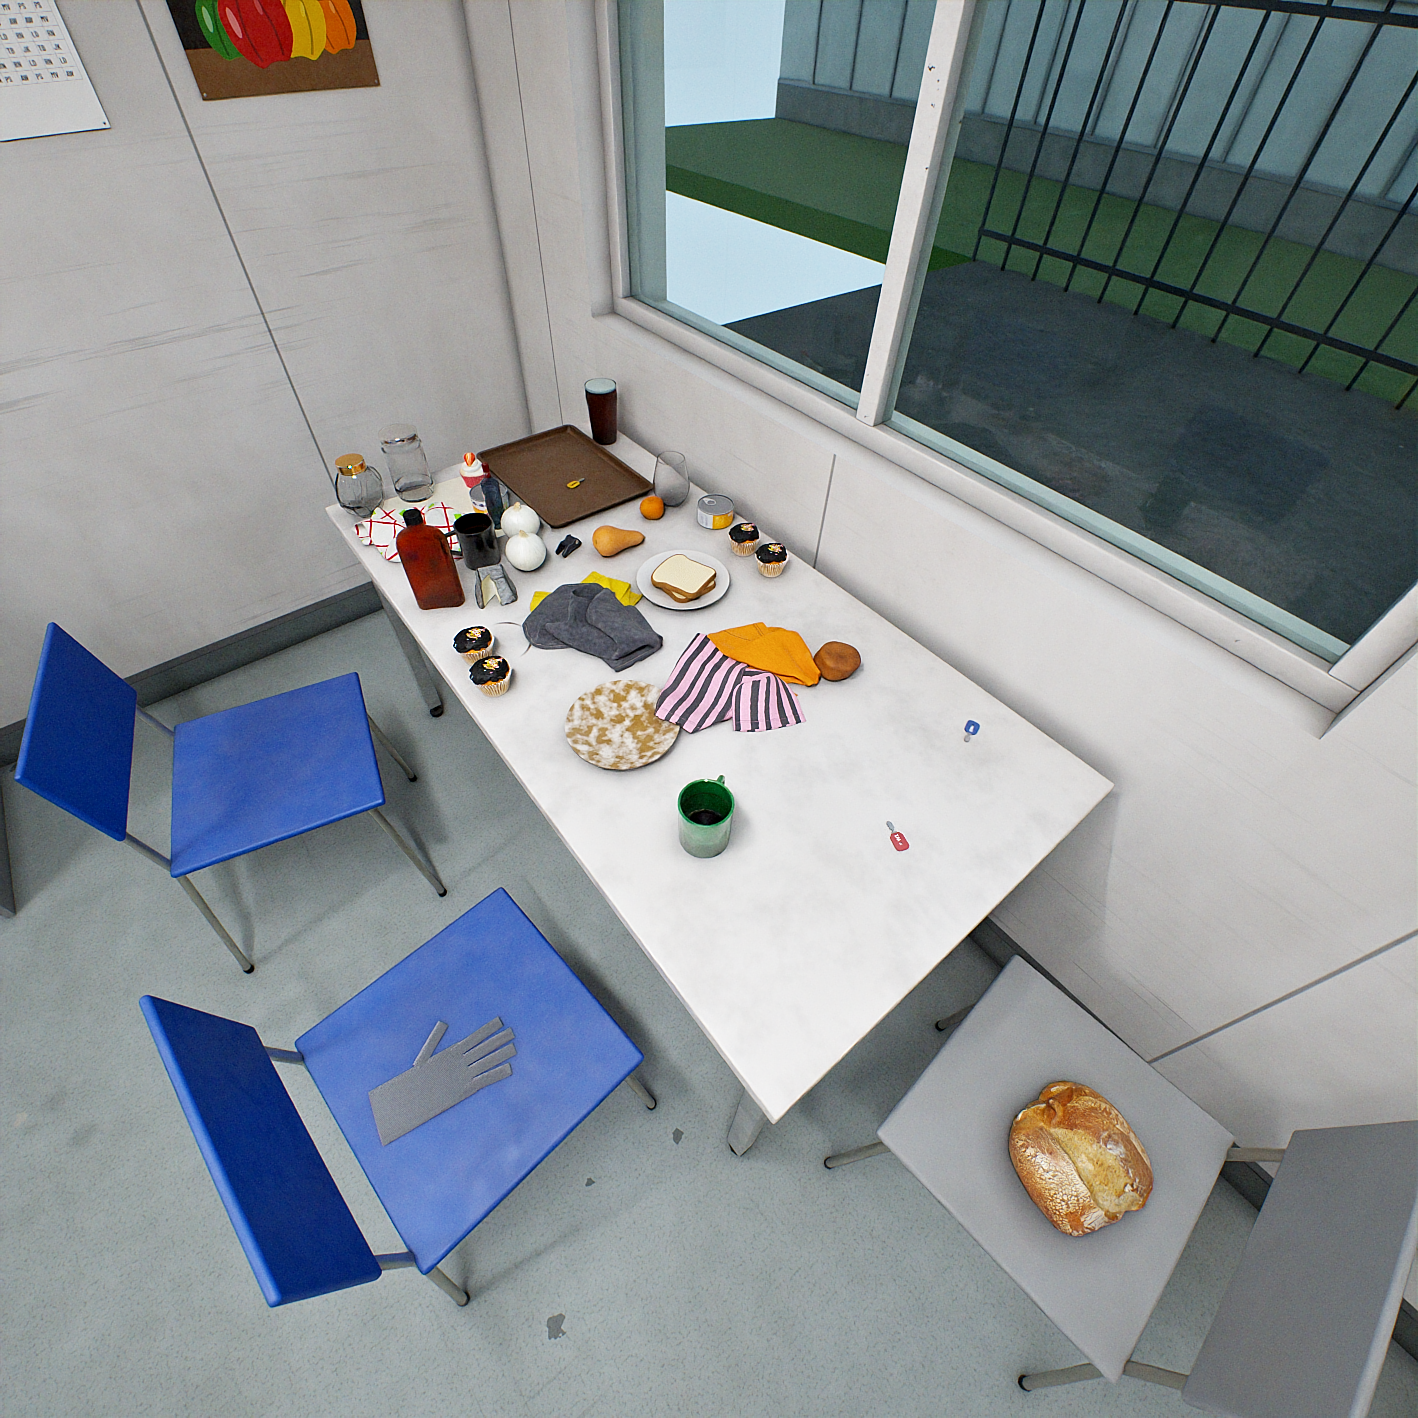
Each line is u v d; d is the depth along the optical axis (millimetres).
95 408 1593
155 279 1522
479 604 1347
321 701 1552
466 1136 993
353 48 1487
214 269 1580
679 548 1501
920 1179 977
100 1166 1305
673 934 916
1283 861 967
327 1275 695
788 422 1389
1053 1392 1134
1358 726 814
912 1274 1245
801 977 883
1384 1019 946
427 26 1547
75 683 1205
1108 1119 953
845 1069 1483
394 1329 1167
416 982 1141
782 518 1523
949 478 1207
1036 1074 1073
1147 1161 939
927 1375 1148
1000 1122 1026
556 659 1259
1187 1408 1119
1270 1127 1201
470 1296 1203
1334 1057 1037
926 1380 1144
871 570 1375
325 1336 1155
